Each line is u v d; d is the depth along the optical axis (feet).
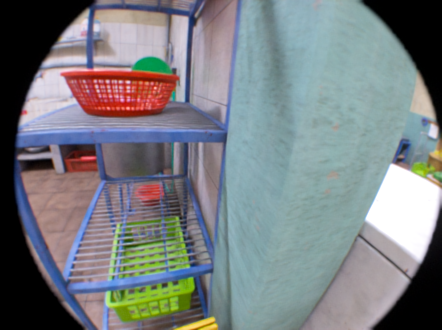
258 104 0.795
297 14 0.529
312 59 0.499
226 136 1.225
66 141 0.909
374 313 0.985
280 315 1.136
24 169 6.251
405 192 1.553
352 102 0.580
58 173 6.410
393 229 1.026
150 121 1.308
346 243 1.004
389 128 0.714
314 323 1.503
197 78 2.526
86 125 1.091
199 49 2.363
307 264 0.932
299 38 0.536
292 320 1.280
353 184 0.774
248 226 0.944
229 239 1.219
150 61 4.713
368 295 1.056
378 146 0.733
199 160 2.638
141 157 3.372
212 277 1.808
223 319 1.456
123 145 3.157
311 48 0.498
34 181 5.681
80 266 3.293
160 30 7.118
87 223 2.051
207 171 2.237
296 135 0.588
